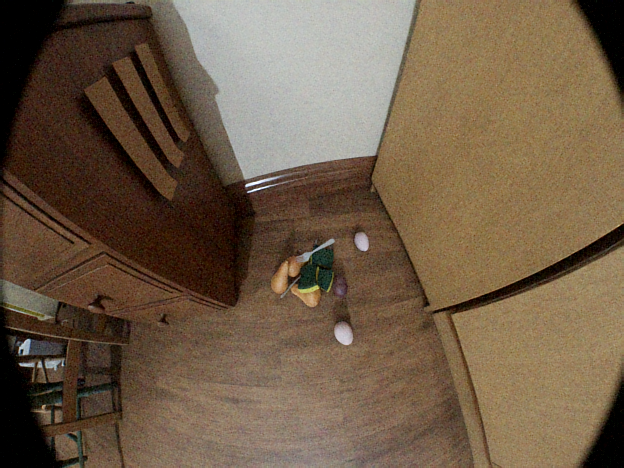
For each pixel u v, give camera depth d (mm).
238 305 517
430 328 494
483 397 233
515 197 173
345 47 310
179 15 137
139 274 156
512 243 190
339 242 652
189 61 219
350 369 441
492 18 90
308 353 461
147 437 225
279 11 211
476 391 259
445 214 361
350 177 719
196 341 439
